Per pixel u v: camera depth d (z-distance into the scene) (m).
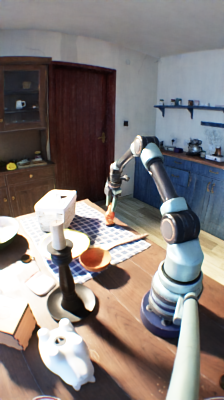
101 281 0.660
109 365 0.377
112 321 0.507
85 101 2.470
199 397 0.271
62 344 0.332
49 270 0.692
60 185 2.675
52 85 2.116
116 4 1.200
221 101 2.193
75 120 2.485
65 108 2.337
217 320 0.487
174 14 1.297
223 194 2.054
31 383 0.299
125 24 1.626
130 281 0.663
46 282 0.622
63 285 0.498
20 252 0.777
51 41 1.743
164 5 1.155
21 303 0.432
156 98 3.032
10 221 0.919
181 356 0.148
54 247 0.456
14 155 1.984
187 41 1.915
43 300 0.559
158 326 0.445
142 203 3.169
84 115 2.539
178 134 2.904
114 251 0.824
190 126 2.693
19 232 0.923
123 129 2.837
